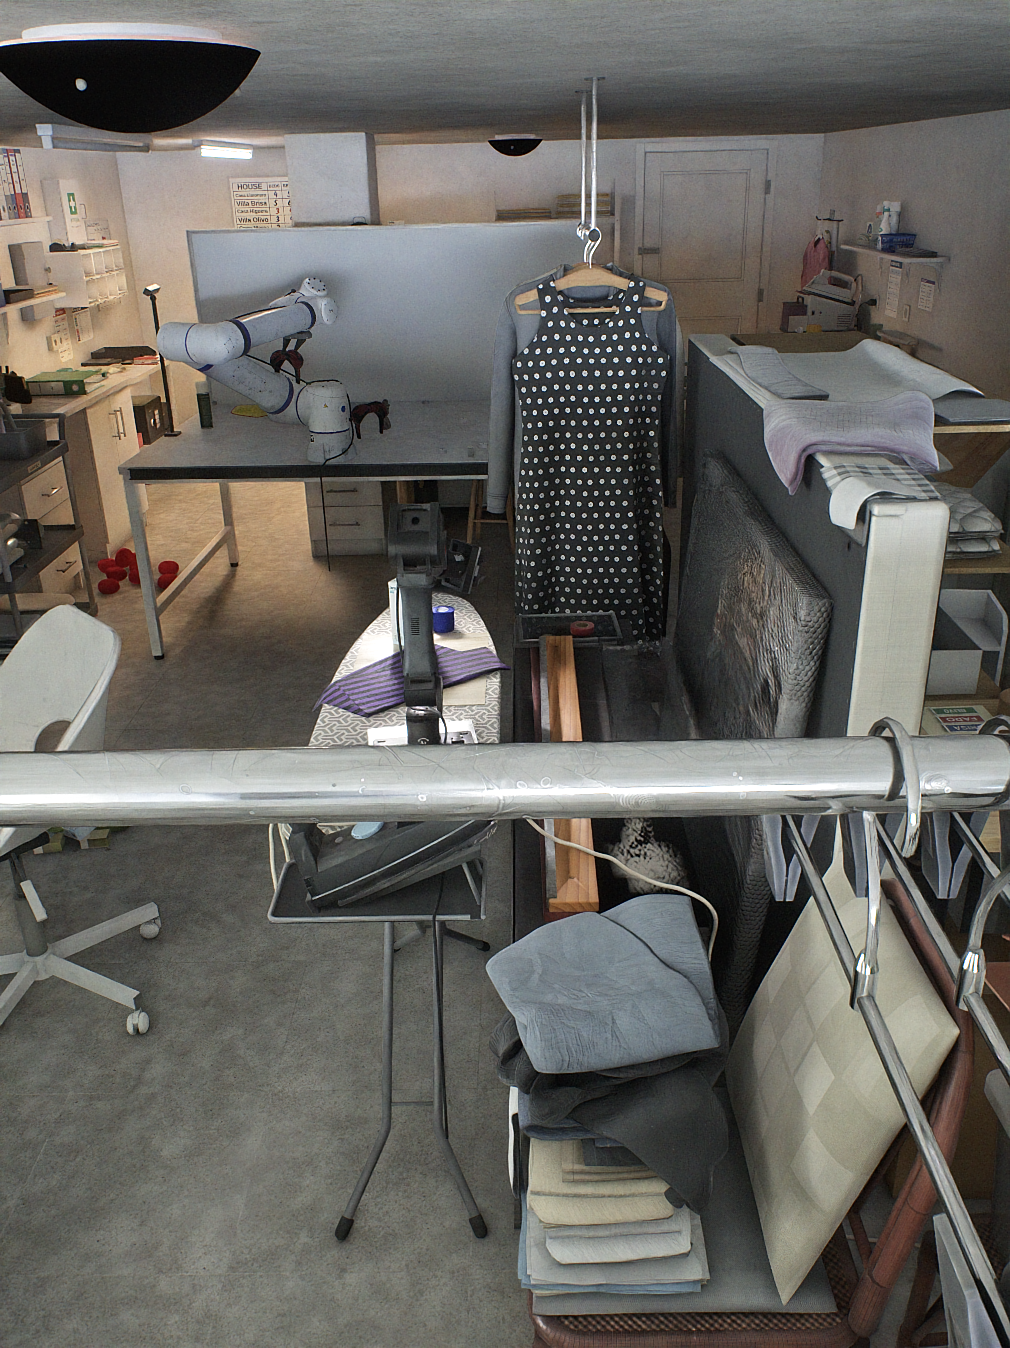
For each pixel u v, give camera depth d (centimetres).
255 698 439.5
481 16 159.9
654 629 337.6
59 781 35.5
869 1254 148.9
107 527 595.6
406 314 539.6
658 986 145.6
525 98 335.8
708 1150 142.3
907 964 141.7
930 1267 164.8
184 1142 237.0
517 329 310.8
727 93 337.0
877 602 166.5
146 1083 252.8
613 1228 150.7
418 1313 200.1
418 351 546.5
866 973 39.1
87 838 342.2
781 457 197.9
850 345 305.9
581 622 297.1
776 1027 160.0
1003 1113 147.3
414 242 526.2
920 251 560.7
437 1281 205.8
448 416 519.0
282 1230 216.6
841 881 161.3
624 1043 140.1
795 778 35.1
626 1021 141.2
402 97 318.1
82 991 282.2
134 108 163.8
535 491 314.6
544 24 170.2
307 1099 247.3
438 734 208.2
